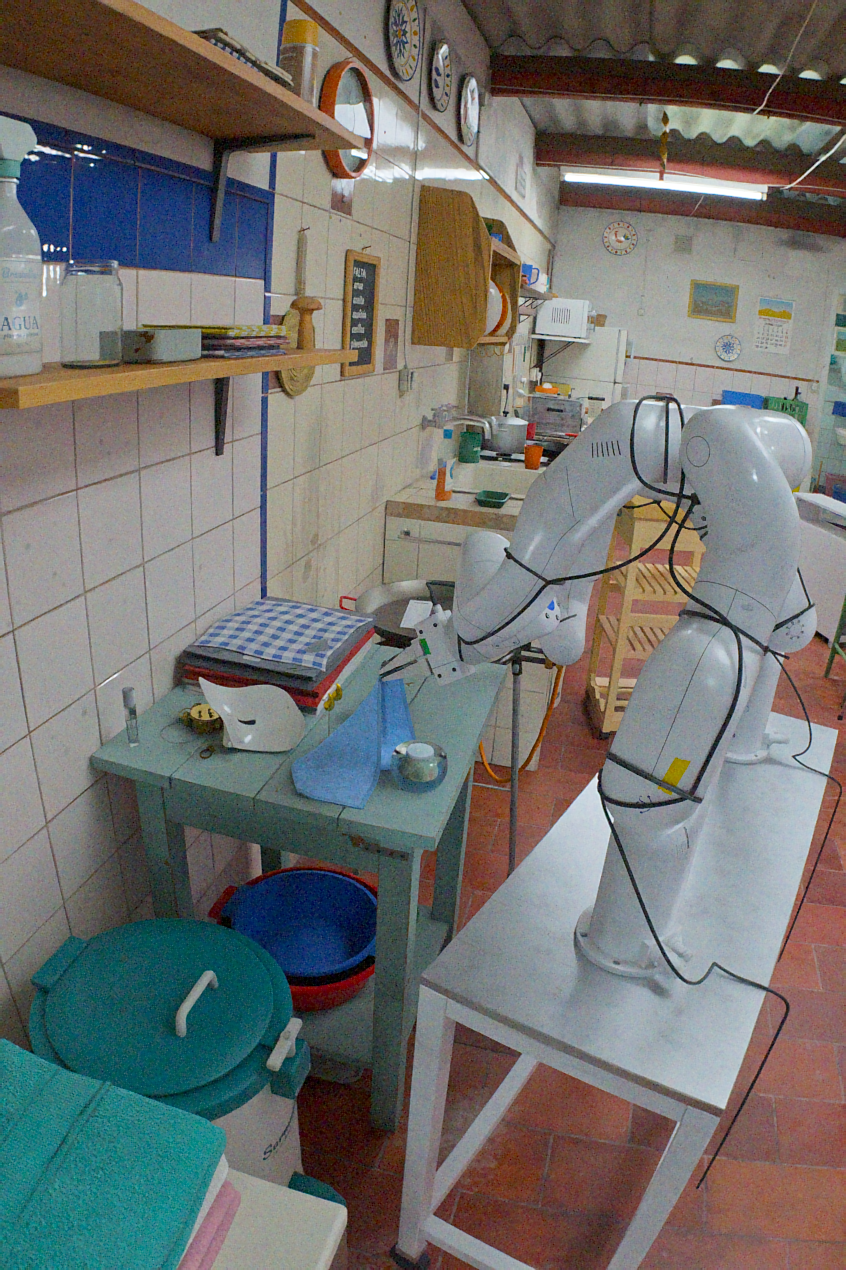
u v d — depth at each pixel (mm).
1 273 644
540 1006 760
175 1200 377
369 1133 1330
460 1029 1598
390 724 1174
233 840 1688
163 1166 392
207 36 764
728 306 5737
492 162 3240
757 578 645
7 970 963
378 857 1109
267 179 1373
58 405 953
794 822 1089
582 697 3200
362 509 2256
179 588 1335
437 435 3001
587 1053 702
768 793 1163
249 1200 477
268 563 1685
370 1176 1239
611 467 742
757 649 671
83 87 830
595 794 1151
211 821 1170
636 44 2692
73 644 1063
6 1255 310
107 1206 359
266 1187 490
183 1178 390
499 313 2536
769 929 872
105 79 805
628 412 726
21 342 688
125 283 1039
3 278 648
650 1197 712
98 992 905
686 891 942
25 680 969
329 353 1263
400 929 1141
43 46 667
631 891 785
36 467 933
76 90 837
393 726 1176
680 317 5869
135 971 949
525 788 2545
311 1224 464
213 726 1217
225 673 1314
